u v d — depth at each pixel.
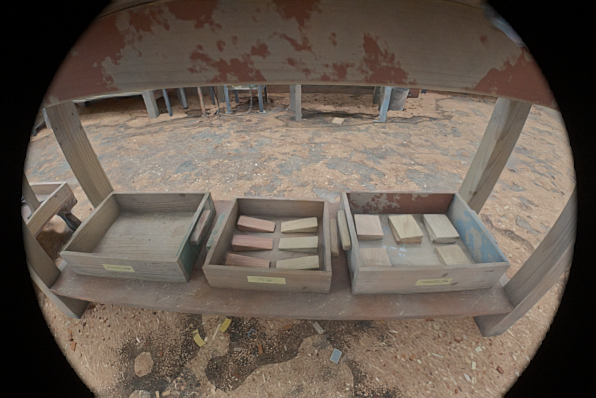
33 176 1.415
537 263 0.476
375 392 0.567
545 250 0.455
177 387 0.569
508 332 0.639
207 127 1.920
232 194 1.217
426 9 0.202
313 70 0.245
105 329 0.658
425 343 0.642
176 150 1.609
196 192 0.760
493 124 0.630
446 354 0.610
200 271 0.636
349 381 0.590
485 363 0.582
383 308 0.555
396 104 2.180
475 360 0.592
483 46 0.217
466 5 0.194
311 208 0.762
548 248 0.446
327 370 0.613
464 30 0.210
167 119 2.089
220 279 0.573
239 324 0.711
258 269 0.547
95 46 0.223
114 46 0.226
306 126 1.916
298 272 0.540
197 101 2.493
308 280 0.550
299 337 0.683
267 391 0.573
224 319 0.722
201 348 0.652
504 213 1.097
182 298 0.573
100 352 0.606
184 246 0.592
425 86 0.249
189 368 0.608
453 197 0.748
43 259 0.551
